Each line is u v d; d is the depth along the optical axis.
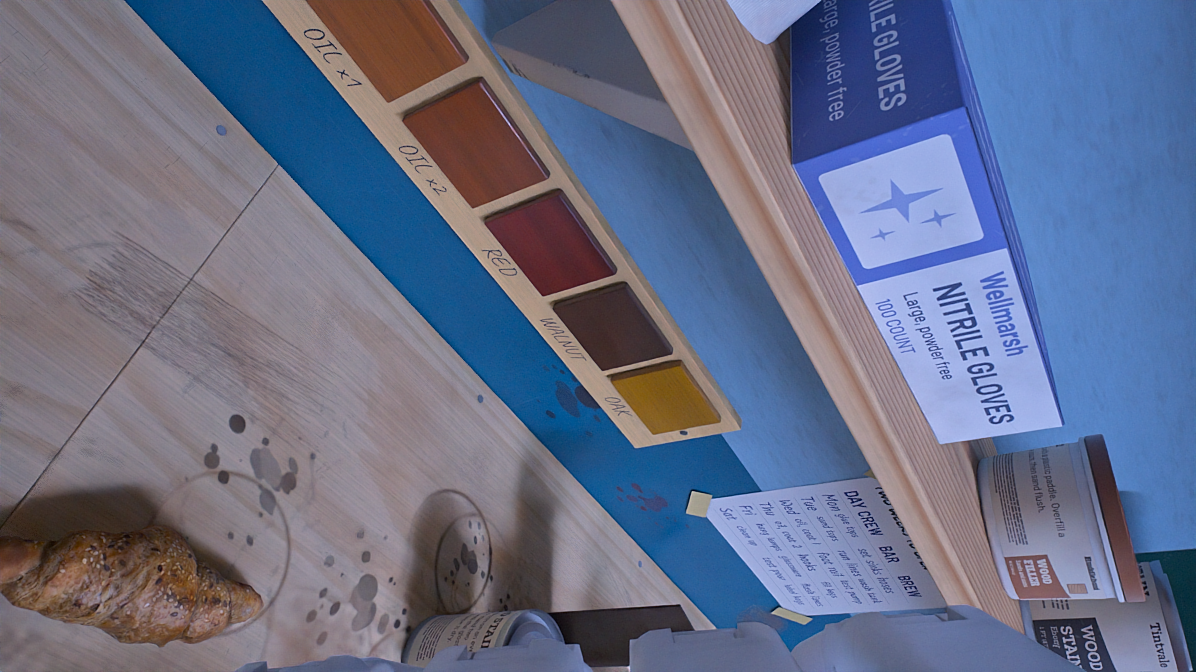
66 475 0.463
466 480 0.750
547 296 0.678
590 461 0.876
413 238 0.679
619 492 0.911
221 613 0.483
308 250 0.650
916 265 0.355
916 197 0.324
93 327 0.494
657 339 0.678
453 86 0.544
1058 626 0.604
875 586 0.949
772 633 0.075
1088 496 0.523
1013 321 0.376
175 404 0.527
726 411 0.743
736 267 0.631
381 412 0.679
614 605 0.914
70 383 0.476
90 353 0.489
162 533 0.466
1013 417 0.439
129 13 0.561
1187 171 0.499
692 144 0.283
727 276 0.639
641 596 0.968
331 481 0.620
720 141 0.279
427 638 0.640
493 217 0.618
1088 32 0.451
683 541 0.964
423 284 0.719
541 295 0.667
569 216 0.598
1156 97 0.470
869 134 0.305
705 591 1.049
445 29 0.508
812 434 0.765
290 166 0.647
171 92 0.575
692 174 0.575
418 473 0.700
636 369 0.724
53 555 0.420
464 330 0.755
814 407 0.735
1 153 0.471
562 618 0.742
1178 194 0.512
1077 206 0.532
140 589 0.439
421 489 0.698
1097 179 0.515
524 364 0.774
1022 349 0.391
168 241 0.548
